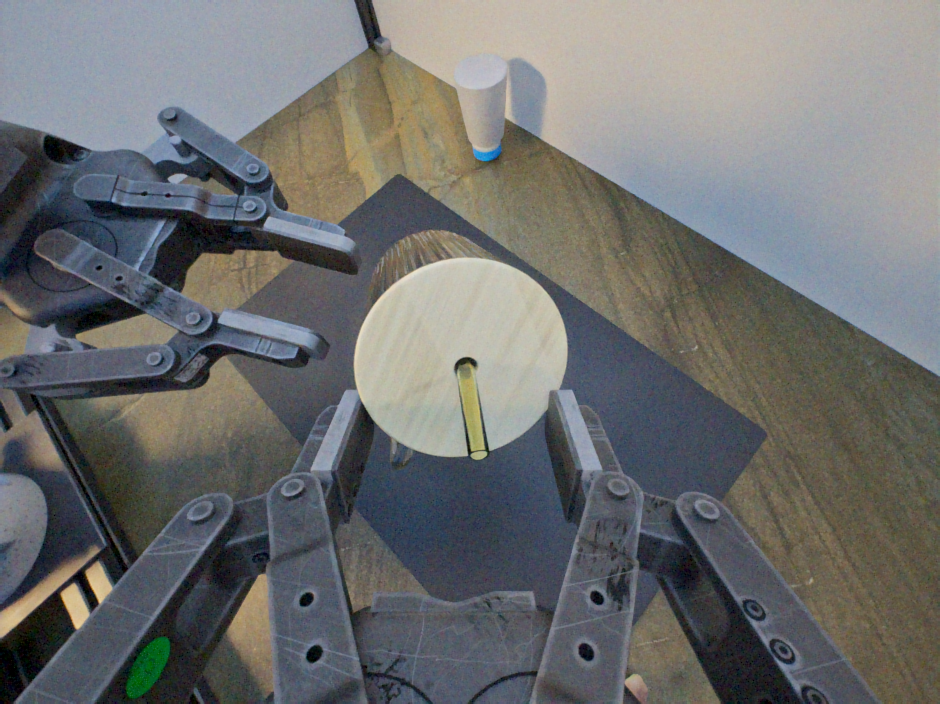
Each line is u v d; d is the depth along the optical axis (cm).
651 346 42.0
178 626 8.6
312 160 57.0
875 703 6.0
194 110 53.7
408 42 60.1
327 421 12.2
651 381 40.3
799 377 39.3
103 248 15.5
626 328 43.0
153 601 7.2
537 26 42.6
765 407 38.6
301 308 47.6
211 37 50.1
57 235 14.6
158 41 46.9
